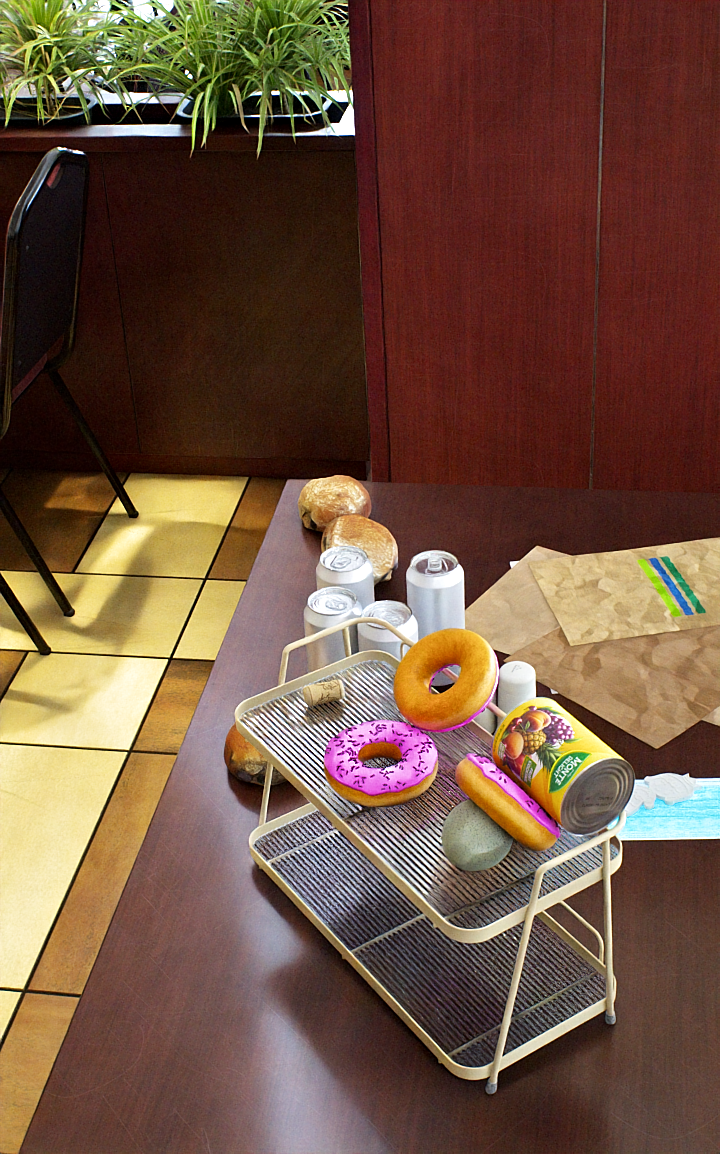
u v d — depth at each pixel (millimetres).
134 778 3027
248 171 3554
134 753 3091
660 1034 1474
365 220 2633
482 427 2800
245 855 1710
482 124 2527
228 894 1662
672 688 1905
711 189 2518
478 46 2466
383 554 2118
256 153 3529
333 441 3868
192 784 1815
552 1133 1389
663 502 2280
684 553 2158
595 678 1931
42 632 3463
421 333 2728
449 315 2702
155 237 3673
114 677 3307
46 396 3939
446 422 2807
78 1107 1443
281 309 3712
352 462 3923
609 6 2403
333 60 3397
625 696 1899
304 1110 1425
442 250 2645
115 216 3663
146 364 3846
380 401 2799
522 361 2723
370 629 1782
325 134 3455
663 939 1573
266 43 3482
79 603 3551
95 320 3809
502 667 1820
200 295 3729
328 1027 1504
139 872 1697
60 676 3321
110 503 3923
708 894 1621
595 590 2091
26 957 2652
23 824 2935
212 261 3680
